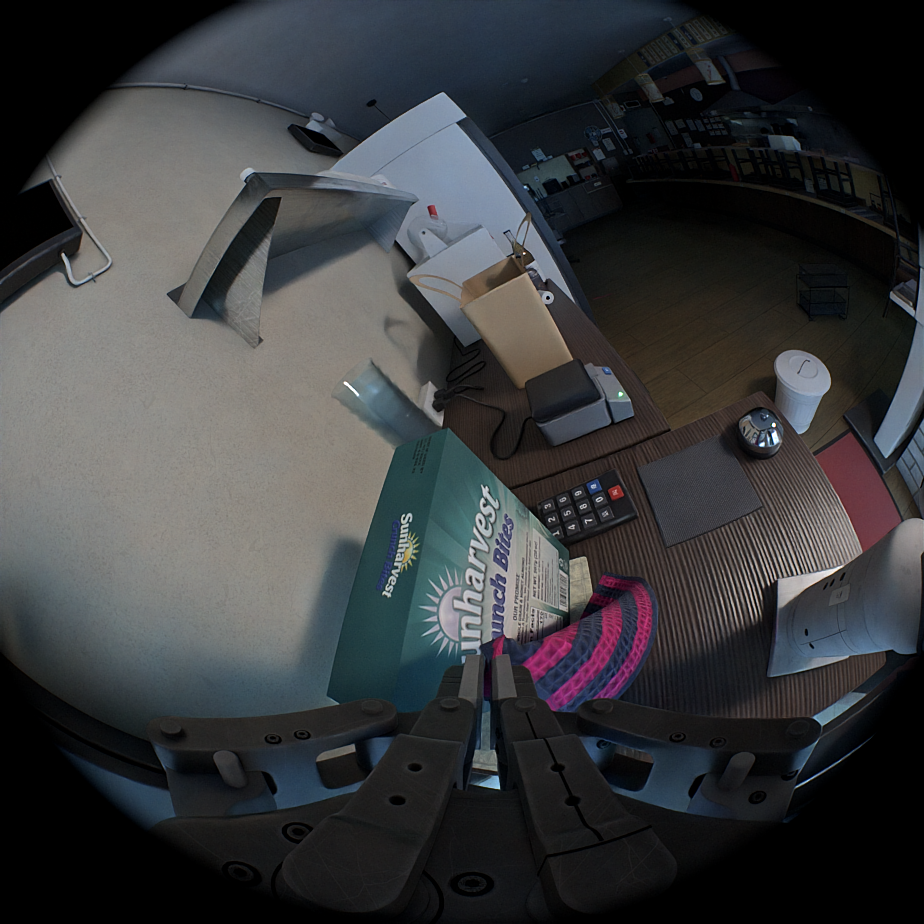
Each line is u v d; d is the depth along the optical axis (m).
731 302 1.410
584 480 0.455
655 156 2.164
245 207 0.187
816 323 0.819
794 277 1.036
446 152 0.757
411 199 0.761
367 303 0.732
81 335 0.122
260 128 0.457
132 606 0.127
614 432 0.475
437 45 0.534
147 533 0.176
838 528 0.141
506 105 2.168
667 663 0.216
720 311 1.444
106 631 0.086
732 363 1.208
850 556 0.109
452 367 1.023
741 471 0.289
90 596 0.088
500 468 0.585
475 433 0.704
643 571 0.311
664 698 0.187
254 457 0.333
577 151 3.587
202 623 0.187
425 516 0.169
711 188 1.893
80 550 0.097
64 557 0.075
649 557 0.317
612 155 3.487
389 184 0.724
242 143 0.382
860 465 0.431
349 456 0.491
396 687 0.104
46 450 0.080
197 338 0.290
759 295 1.248
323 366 0.510
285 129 0.606
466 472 0.218
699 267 1.833
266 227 0.244
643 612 0.165
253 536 0.291
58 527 0.079
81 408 0.128
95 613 0.084
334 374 0.530
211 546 0.239
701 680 0.174
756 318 1.202
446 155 0.768
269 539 0.309
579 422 0.482
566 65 1.039
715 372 1.263
